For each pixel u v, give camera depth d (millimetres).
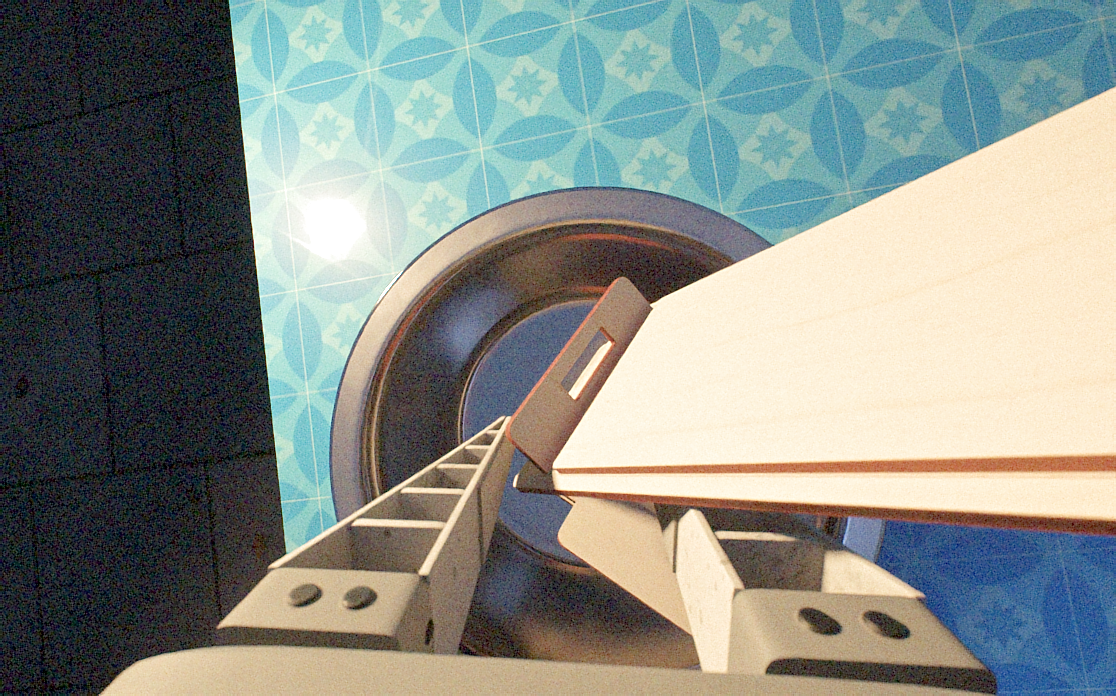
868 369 77
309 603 68
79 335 1357
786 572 84
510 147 344
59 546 1341
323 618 65
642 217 228
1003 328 64
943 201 95
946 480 58
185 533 1284
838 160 311
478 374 339
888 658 57
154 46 1360
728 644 71
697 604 89
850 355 82
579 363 330
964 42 303
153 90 1354
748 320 118
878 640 59
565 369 158
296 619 65
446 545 83
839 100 312
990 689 56
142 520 1305
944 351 68
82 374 1351
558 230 239
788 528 92
